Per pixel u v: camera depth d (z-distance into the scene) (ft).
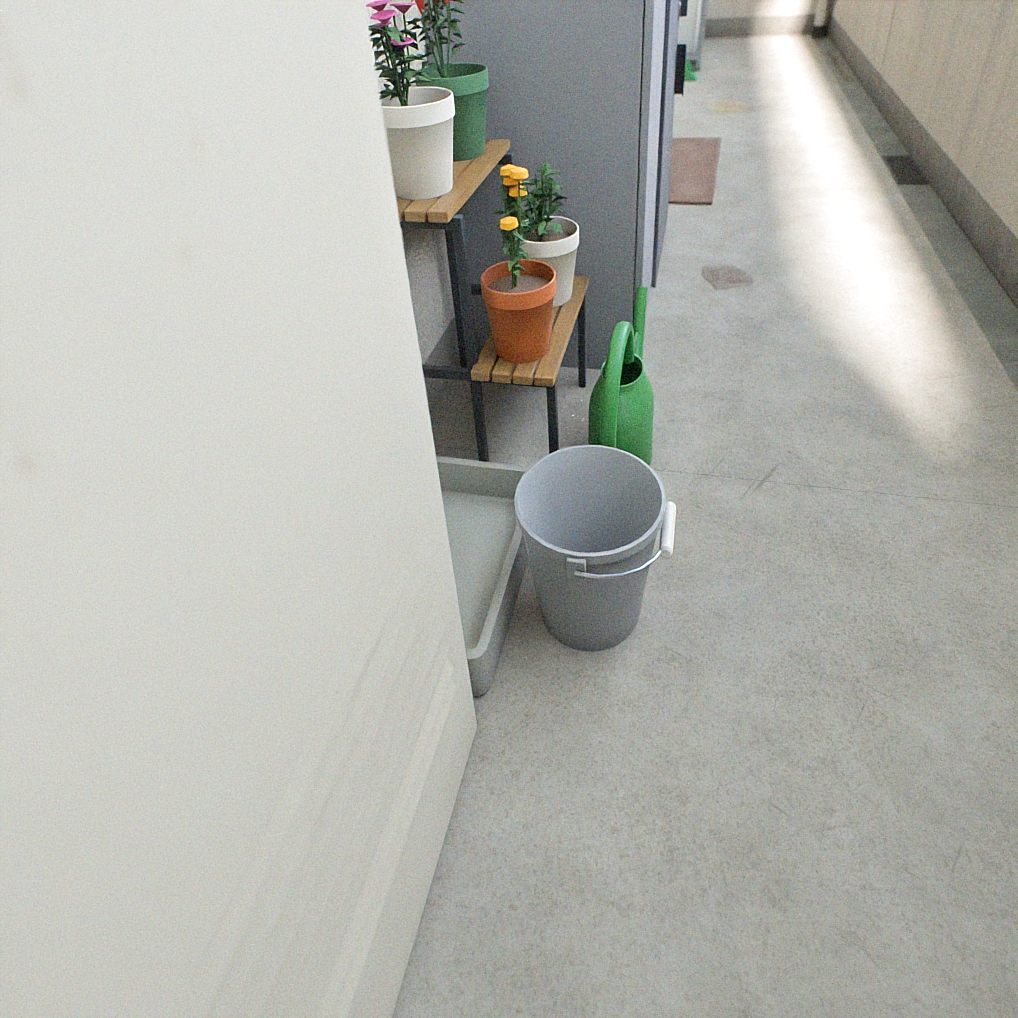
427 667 2.034
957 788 2.486
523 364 3.540
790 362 4.754
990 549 3.349
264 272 1.131
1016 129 5.475
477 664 2.739
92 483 0.835
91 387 0.823
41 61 0.738
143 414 0.903
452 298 4.728
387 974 1.949
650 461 3.938
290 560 1.275
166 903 1.027
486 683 2.828
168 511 0.960
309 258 1.259
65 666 0.820
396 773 1.873
